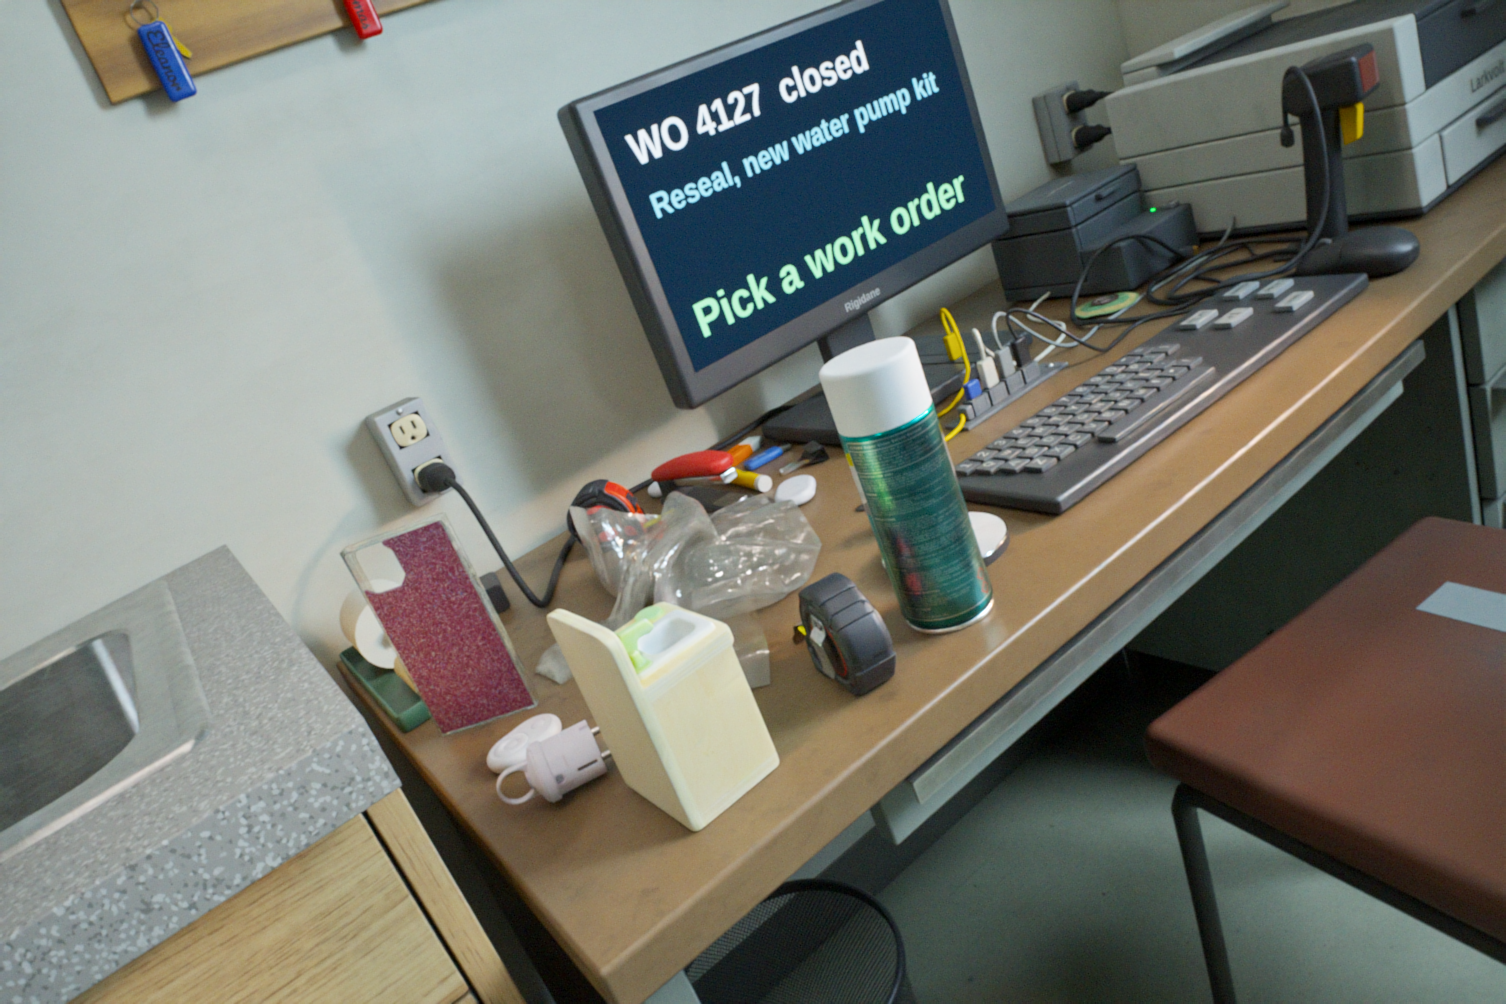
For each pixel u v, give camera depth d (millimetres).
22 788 797
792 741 608
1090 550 682
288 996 502
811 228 1070
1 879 455
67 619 925
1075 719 1686
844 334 1158
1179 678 1683
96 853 443
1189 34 1300
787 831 545
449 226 1073
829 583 618
